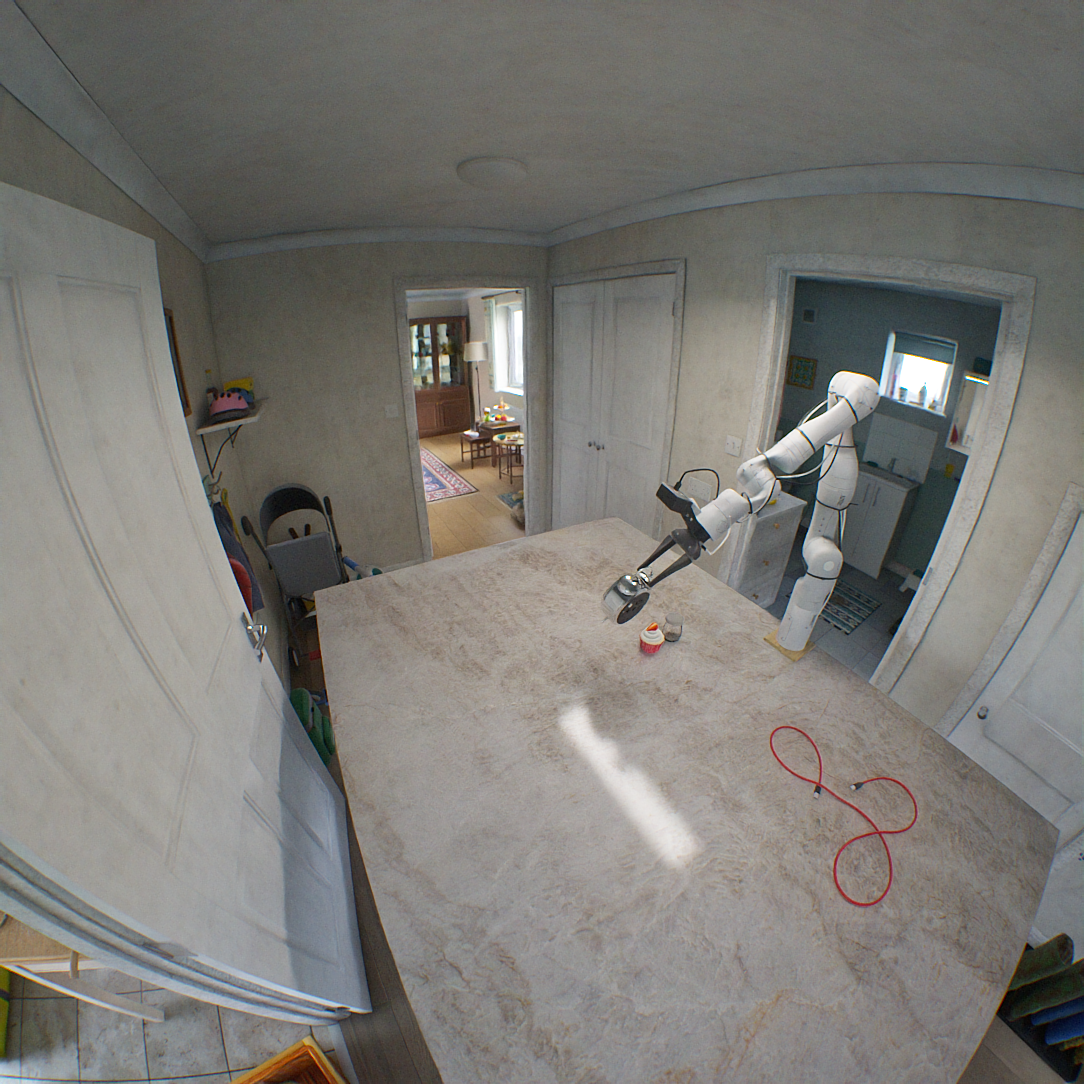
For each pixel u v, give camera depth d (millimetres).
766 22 350
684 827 684
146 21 205
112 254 438
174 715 592
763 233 1263
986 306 1740
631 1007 422
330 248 1947
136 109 414
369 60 529
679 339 1832
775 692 956
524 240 2411
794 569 3131
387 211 1694
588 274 2236
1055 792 673
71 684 353
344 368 2329
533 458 3246
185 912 404
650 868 621
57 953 374
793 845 615
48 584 343
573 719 930
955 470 2367
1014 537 809
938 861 500
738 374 1626
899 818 605
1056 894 571
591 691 1002
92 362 438
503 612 1285
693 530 888
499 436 4810
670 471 2180
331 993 708
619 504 2666
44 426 343
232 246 1663
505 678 1047
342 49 471
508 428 5206
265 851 749
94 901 266
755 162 995
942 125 427
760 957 456
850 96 486
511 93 735
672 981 449
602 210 1821
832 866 561
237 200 1139
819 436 772
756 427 1618
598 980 463
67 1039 438
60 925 247
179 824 491
